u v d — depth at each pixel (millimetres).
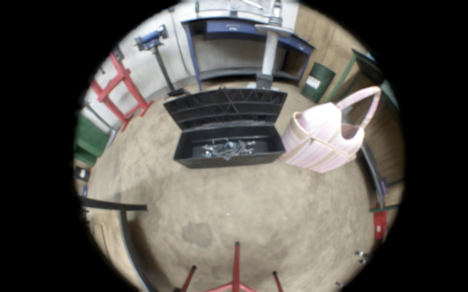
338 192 352
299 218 315
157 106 810
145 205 290
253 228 307
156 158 445
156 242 211
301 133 252
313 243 234
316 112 196
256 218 328
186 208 333
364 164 450
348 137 234
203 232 289
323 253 179
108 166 359
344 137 256
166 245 220
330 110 160
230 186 393
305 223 298
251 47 761
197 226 300
